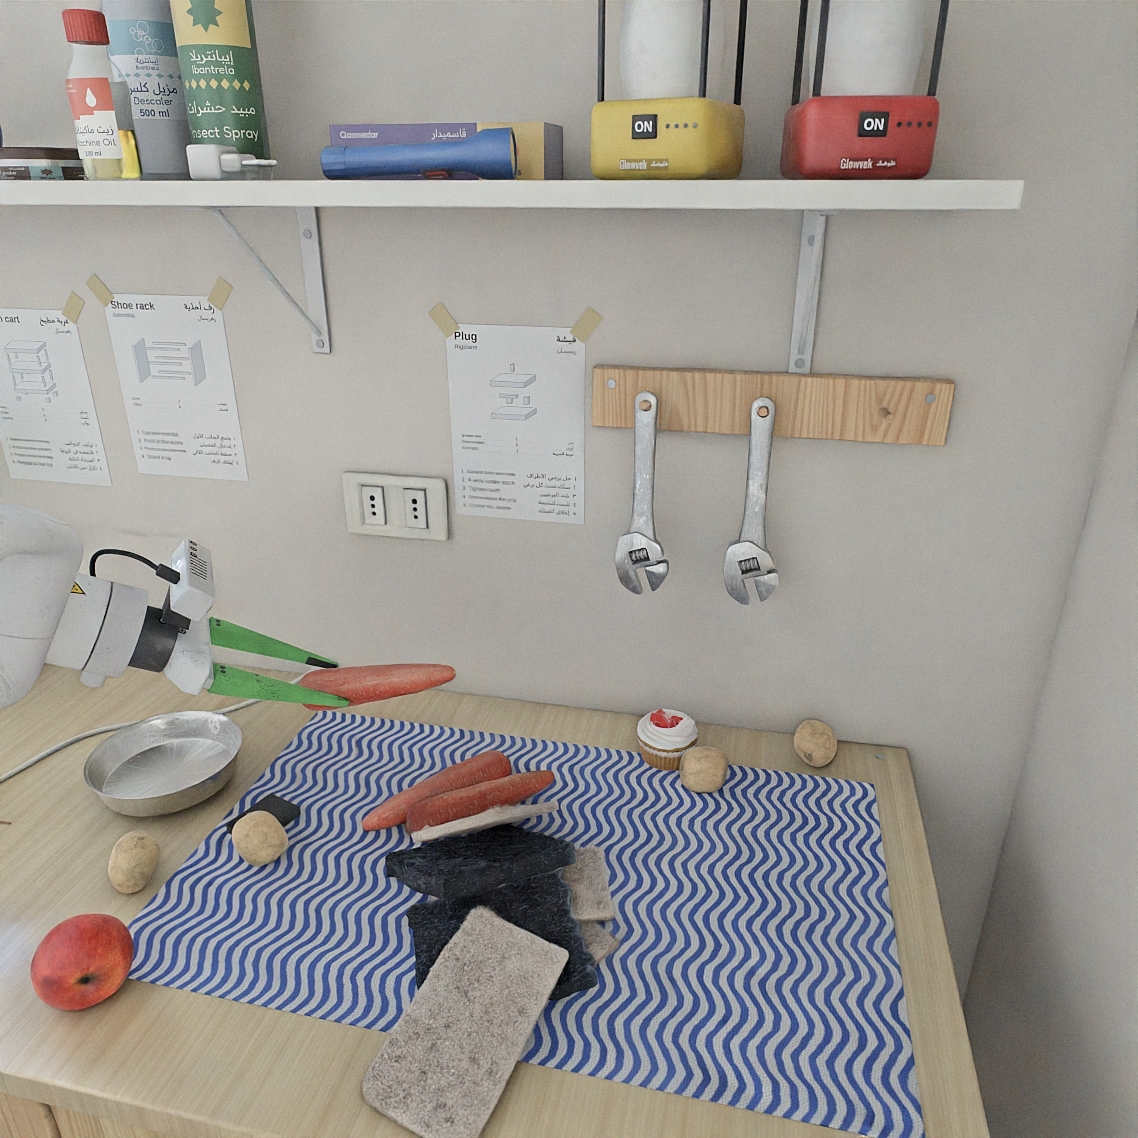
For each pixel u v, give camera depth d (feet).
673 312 2.777
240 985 2.245
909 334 2.649
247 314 3.105
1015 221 2.472
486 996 2.092
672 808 2.876
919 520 2.863
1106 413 2.614
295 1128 1.909
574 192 2.021
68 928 2.152
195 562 2.366
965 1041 2.101
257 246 2.998
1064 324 2.546
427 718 3.367
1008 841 3.205
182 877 2.593
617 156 2.150
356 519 3.303
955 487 2.796
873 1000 2.203
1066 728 2.739
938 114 2.010
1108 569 2.527
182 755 3.084
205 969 2.290
